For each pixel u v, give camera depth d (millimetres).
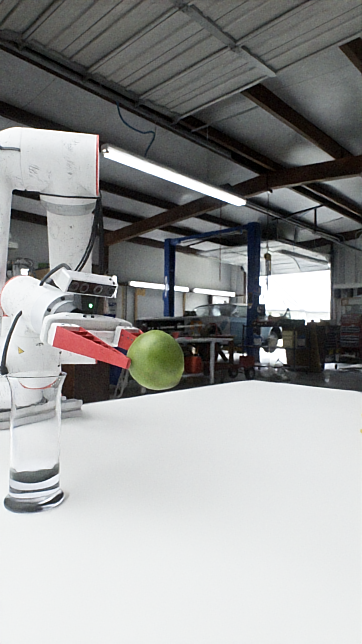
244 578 395
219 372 8912
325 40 3456
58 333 539
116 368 5429
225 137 6844
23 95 5576
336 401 1374
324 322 9378
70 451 788
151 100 4363
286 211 10880
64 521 505
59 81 5335
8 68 5019
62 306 624
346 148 7049
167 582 387
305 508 550
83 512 530
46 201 836
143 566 412
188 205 9362
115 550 441
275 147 7160
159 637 318
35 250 10361
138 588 377
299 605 357
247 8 3083
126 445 833
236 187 8458
